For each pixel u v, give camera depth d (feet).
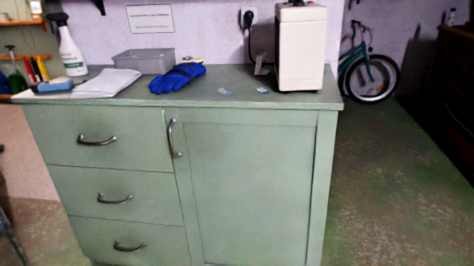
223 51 4.132
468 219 5.195
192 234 3.934
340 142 7.795
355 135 8.089
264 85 3.258
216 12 3.904
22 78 11.045
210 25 3.997
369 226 5.170
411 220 5.243
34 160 7.788
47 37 10.462
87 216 4.146
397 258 4.567
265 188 3.390
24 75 11.394
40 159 7.818
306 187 3.281
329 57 3.915
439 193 5.833
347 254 4.679
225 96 3.013
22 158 7.914
